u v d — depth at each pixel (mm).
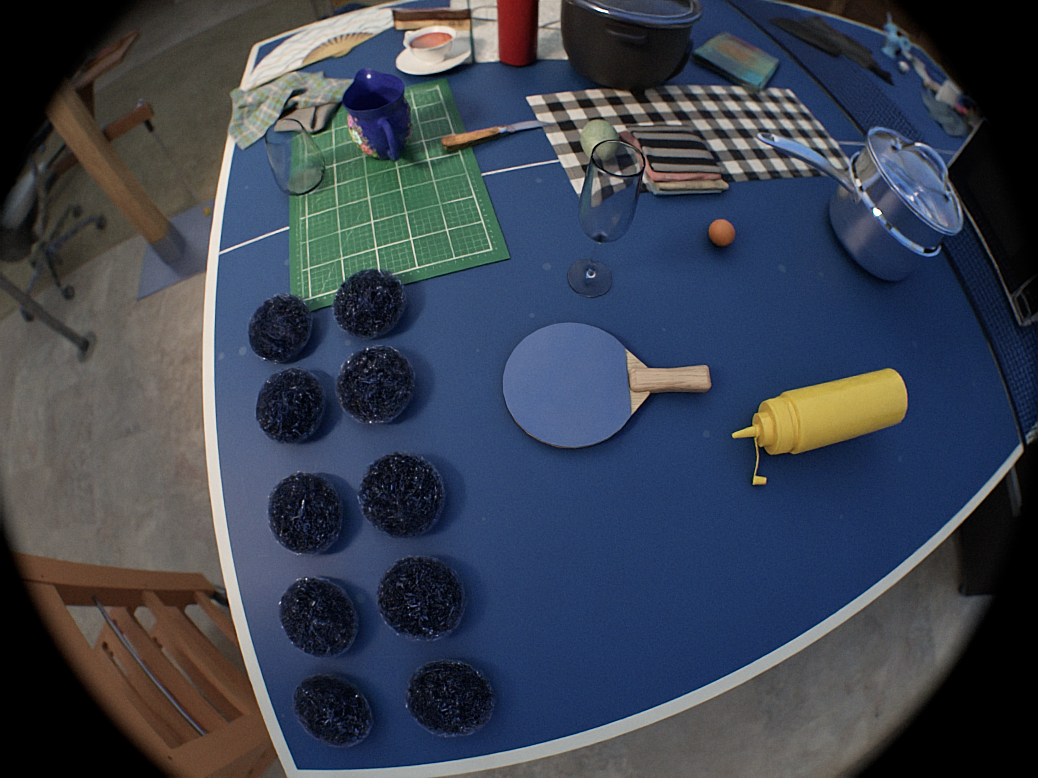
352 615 440
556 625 457
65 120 778
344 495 509
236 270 624
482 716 397
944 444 517
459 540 493
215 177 1728
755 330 586
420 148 703
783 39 896
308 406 518
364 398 514
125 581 691
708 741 959
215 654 873
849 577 458
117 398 1339
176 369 1383
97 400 1334
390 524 475
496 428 539
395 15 834
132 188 1189
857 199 556
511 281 610
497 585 474
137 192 1224
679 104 762
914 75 1004
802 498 501
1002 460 497
